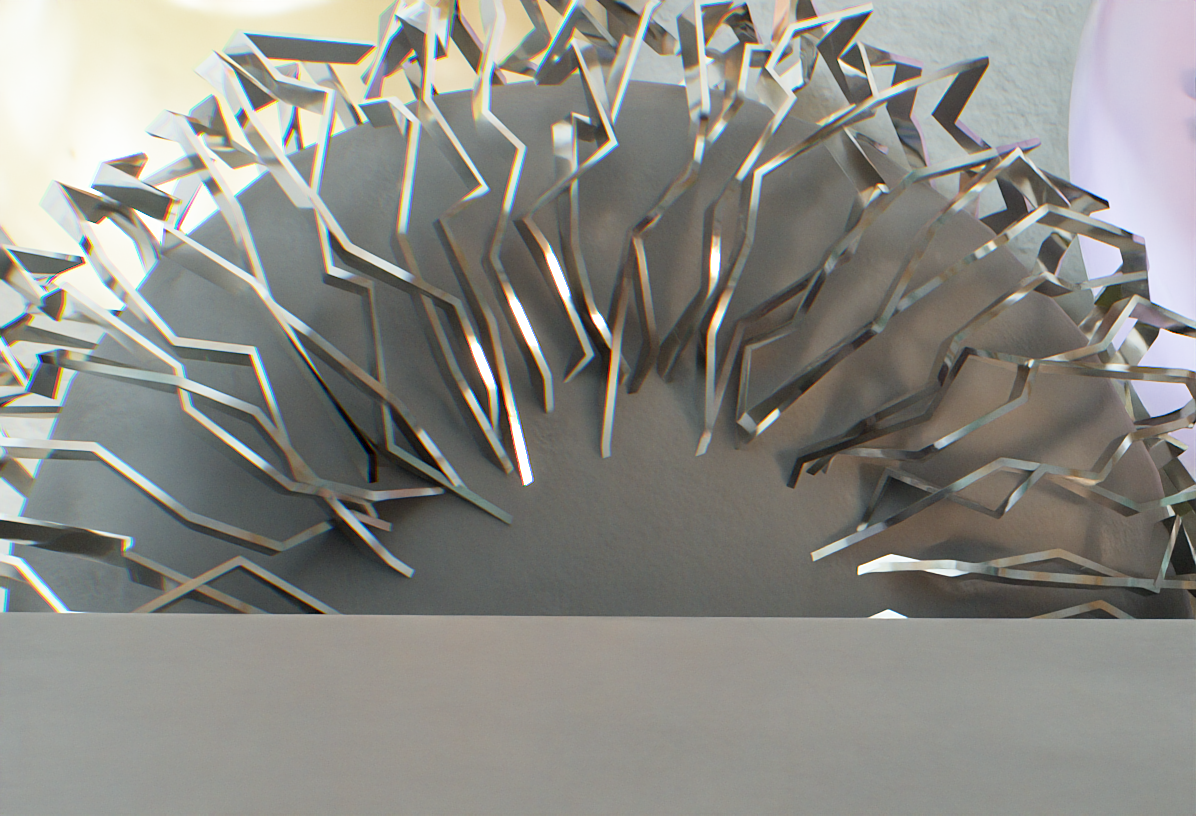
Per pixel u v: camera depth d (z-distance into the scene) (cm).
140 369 11.0
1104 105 26.5
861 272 12.5
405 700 6.4
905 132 14.3
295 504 11.4
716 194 12.3
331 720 6.3
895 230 12.7
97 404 11.5
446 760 6.1
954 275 12.7
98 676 6.4
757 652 7.0
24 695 6.2
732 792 6.1
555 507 11.8
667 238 12.2
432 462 11.6
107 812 5.7
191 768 5.9
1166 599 13.0
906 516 12.2
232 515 11.3
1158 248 25.9
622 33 32.5
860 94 12.5
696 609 11.9
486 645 6.8
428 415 11.7
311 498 11.3
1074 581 12.1
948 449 12.5
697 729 6.4
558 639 6.9
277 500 11.4
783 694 6.7
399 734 6.2
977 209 14.7
